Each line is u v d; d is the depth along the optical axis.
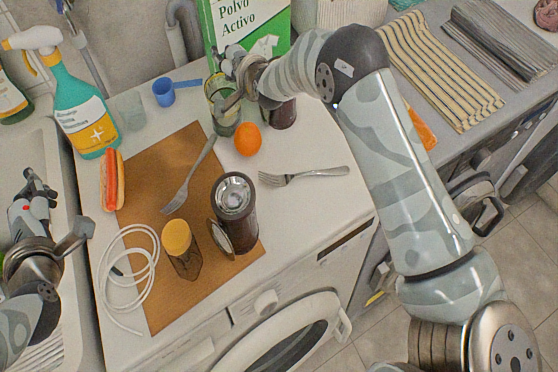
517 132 0.857
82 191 0.719
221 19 0.673
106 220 0.682
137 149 0.769
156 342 0.566
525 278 1.462
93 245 0.657
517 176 1.133
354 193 0.690
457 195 0.894
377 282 1.014
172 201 0.684
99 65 0.858
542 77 0.829
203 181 0.713
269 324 0.753
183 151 0.754
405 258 0.274
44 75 0.806
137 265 0.628
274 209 0.679
